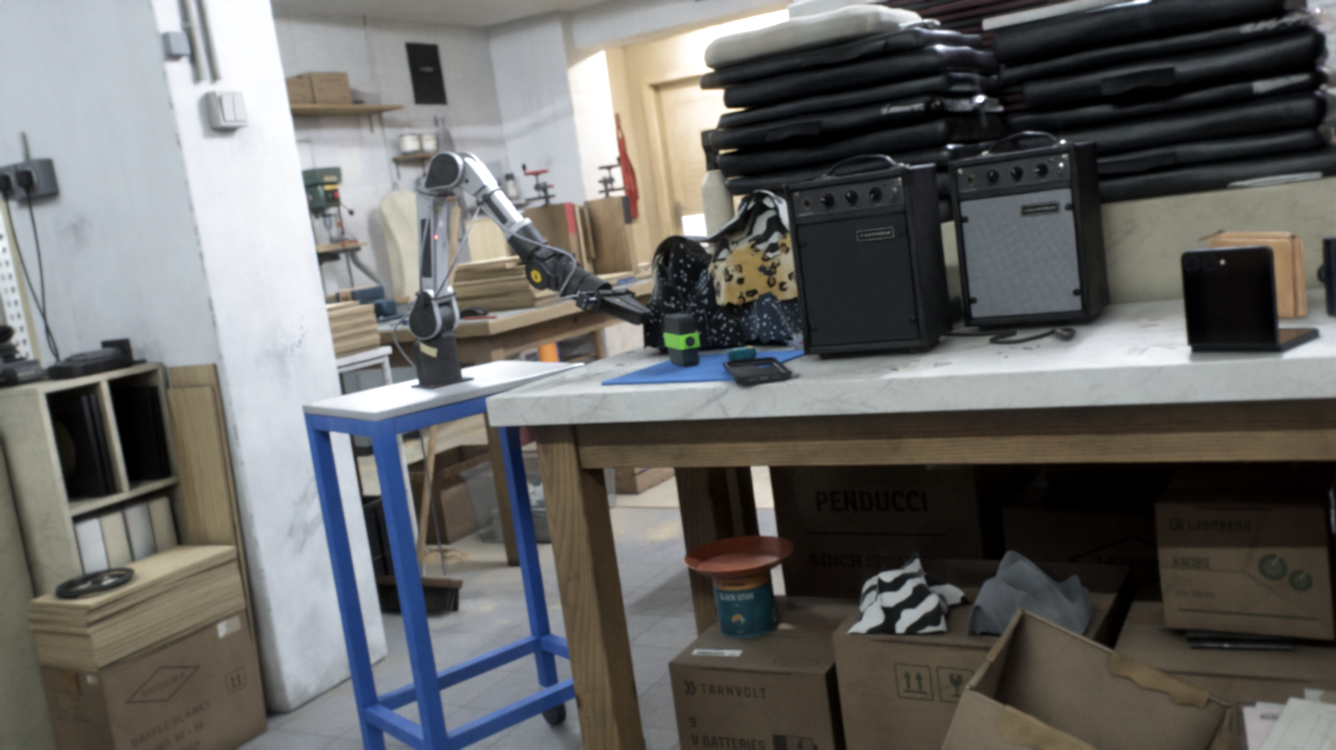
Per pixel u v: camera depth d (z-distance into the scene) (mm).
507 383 2174
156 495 2919
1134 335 1718
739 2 7372
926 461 1709
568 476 2012
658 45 9471
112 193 2831
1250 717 1444
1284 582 1697
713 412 1795
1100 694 1574
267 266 2888
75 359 2731
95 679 2451
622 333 8296
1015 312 1921
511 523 3816
